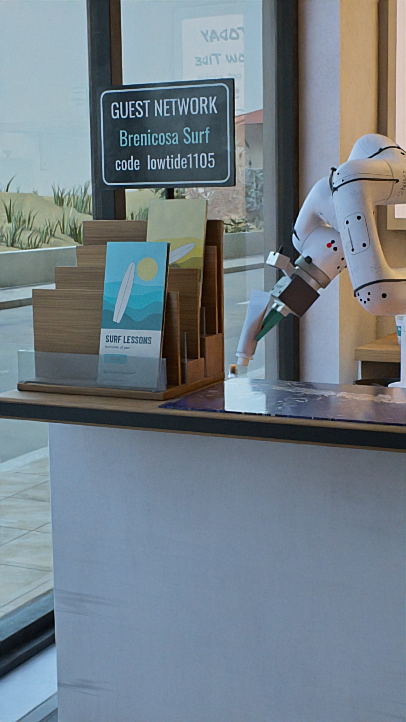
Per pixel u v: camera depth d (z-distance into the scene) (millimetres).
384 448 1378
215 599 1696
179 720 1753
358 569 1587
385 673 1591
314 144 3404
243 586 1672
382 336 3807
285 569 1637
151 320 1602
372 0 3595
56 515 1803
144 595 1751
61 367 1700
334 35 3332
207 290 1719
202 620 1711
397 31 3611
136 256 1619
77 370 1688
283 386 1661
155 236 1740
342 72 3364
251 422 1450
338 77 3344
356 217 1865
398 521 1551
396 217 3694
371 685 1602
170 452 1695
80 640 1816
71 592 1811
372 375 3349
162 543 1723
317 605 1623
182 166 1815
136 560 1748
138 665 1773
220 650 1704
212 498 1674
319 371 3497
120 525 1752
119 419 1537
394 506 1551
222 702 1715
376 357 3180
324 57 3354
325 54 3352
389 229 3713
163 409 1512
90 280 1732
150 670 1765
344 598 1603
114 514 1755
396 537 1556
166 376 1622
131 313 1617
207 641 1712
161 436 1698
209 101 1779
